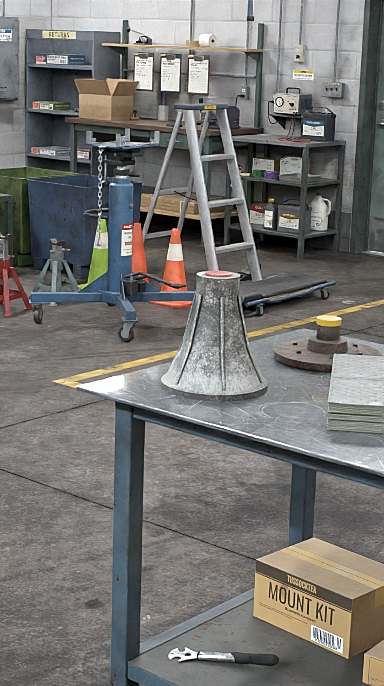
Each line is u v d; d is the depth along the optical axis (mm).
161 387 2798
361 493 4686
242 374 2737
